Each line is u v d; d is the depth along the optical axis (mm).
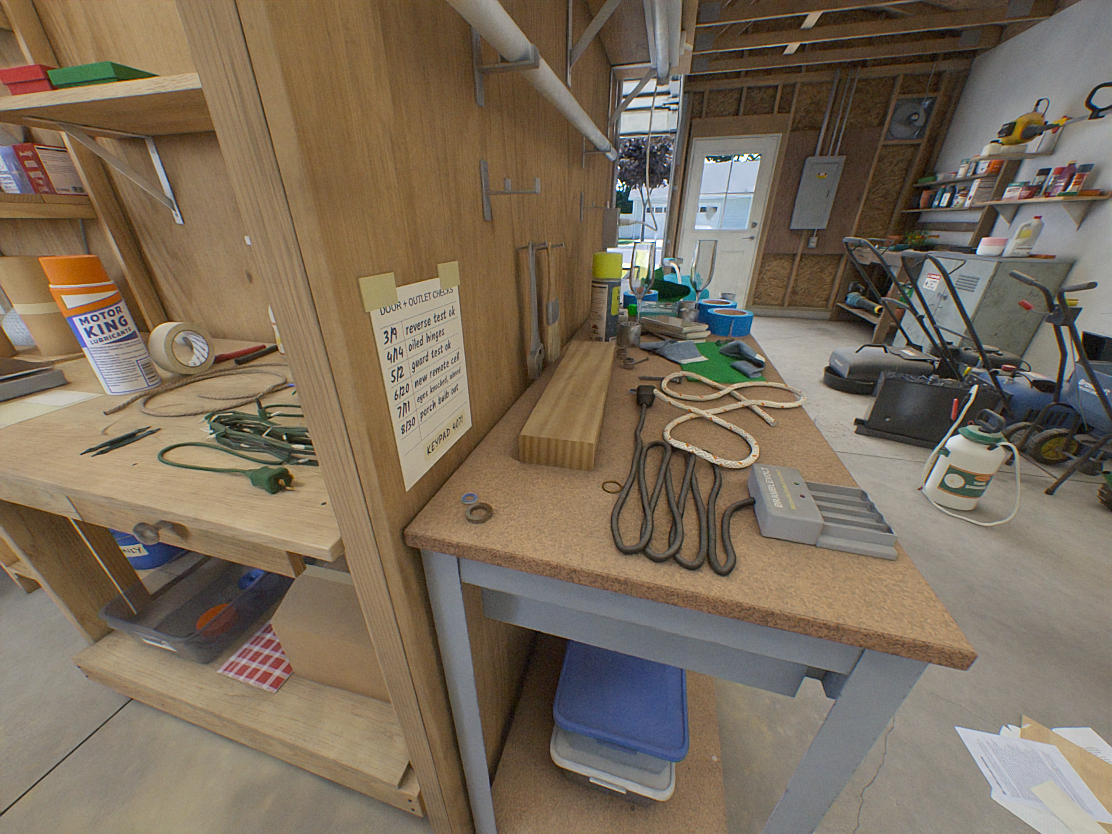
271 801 880
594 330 887
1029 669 1135
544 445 454
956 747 967
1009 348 2994
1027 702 1057
